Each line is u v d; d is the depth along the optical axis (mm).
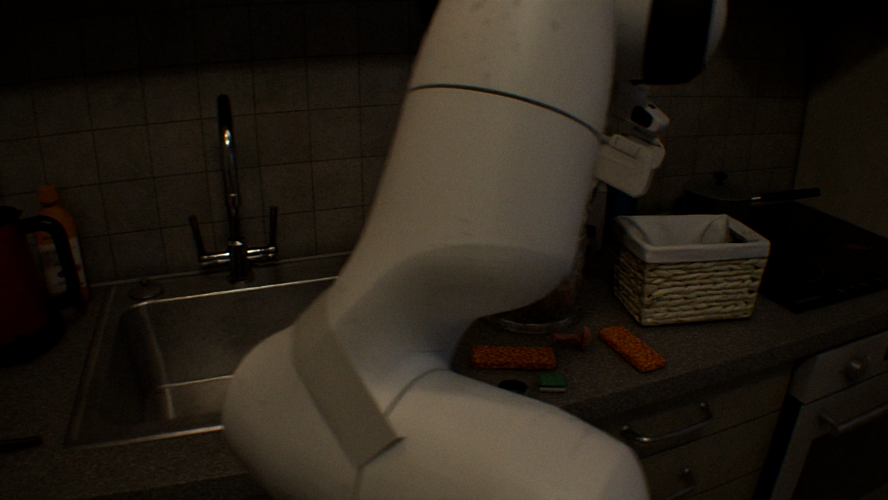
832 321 1014
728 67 1465
